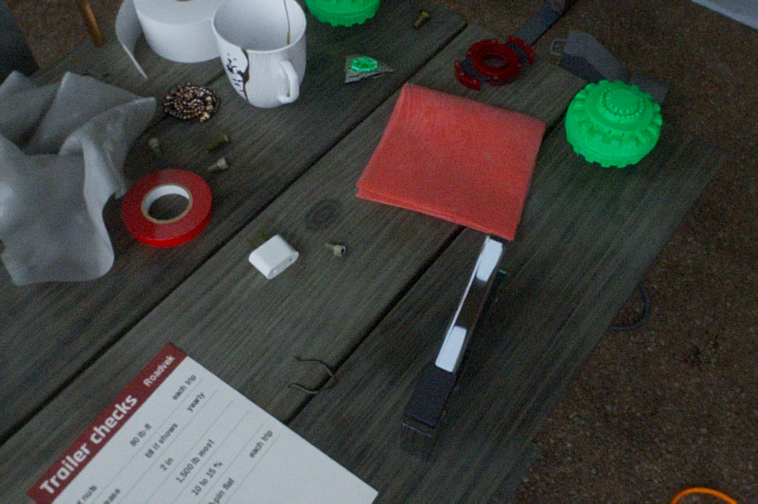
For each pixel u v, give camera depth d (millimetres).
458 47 734
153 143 643
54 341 544
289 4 638
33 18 2041
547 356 542
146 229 589
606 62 1885
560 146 661
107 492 481
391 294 571
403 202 615
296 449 499
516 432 509
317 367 535
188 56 709
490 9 2091
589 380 1447
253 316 558
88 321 554
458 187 623
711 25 2064
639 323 1508
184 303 563
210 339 546
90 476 487
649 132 612
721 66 1969
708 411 1414
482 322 500
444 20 757
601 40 2022
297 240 598
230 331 550
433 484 488
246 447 499
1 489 482
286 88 643
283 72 613
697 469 1350
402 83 713
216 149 653
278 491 483
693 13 2093
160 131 664
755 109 1879
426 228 607
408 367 536
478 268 451
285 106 684
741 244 1638
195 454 496
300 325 554
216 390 522
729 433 1390
